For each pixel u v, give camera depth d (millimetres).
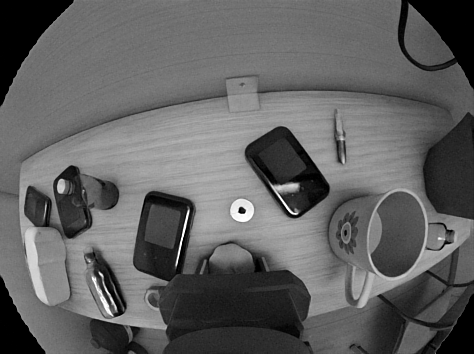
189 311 122
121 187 266
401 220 199
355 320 990
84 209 251
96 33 112
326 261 252
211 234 258
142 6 104
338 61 210
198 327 106
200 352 72
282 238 257
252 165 255
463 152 143
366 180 263
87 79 171
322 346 975
